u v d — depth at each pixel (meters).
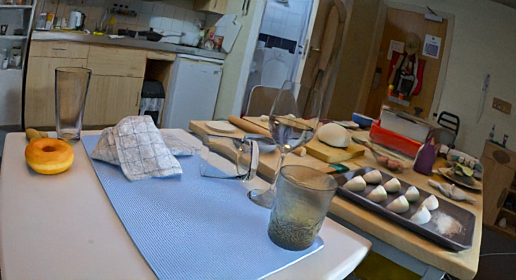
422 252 0.400
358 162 0.815
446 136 2.536
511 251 1.741
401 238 0.429
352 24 3.005
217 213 0.425
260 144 0.682
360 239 0.440
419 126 1.006
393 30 3.227
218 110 3.309
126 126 0.496
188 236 0.351
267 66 4.145
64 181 0.373
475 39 2.499
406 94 3.065
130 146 0.477
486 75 2.412
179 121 2.977
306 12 3.792
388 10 3.242
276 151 0.741
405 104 3.189
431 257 0.388
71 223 0.292
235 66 3.103
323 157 0.746
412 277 0.751
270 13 3.997
